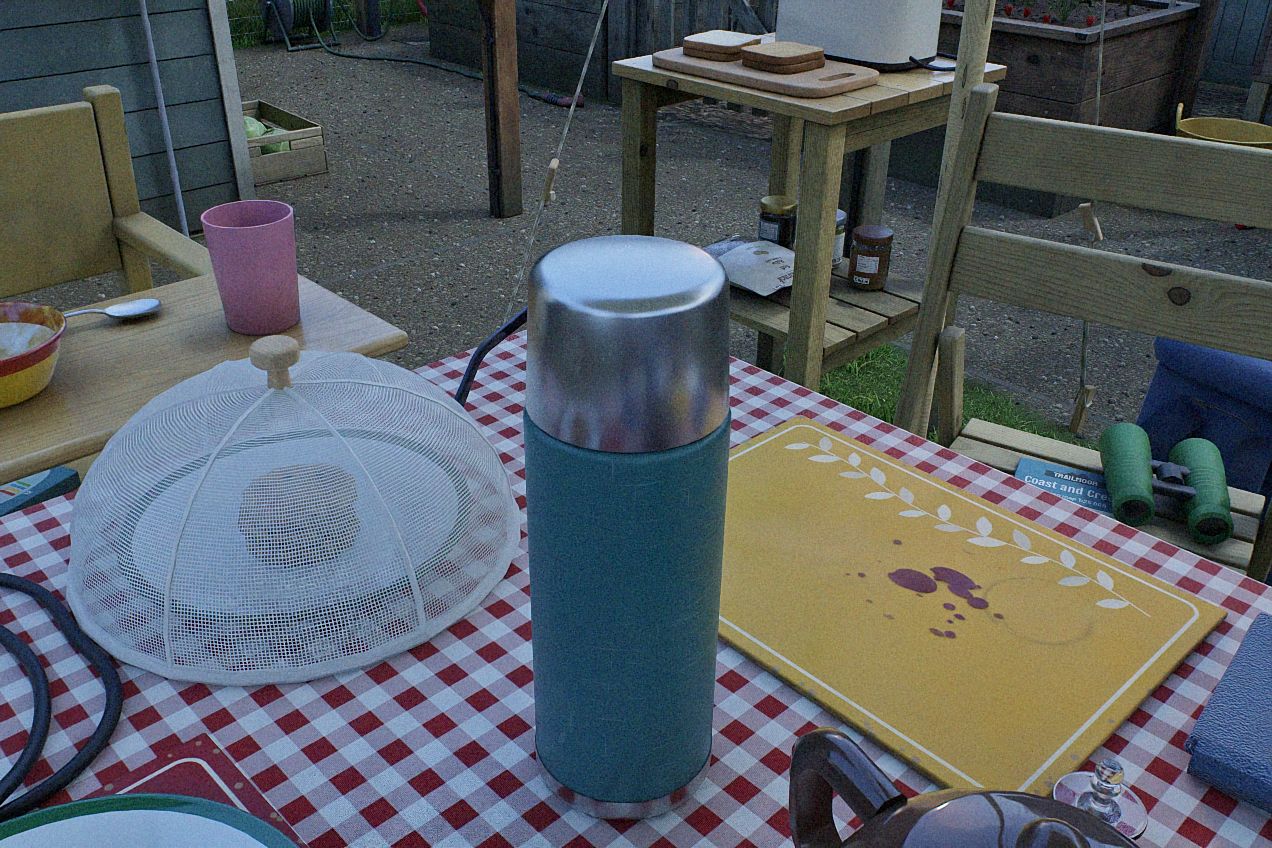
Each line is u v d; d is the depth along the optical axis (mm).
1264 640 562
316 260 3119
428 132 4336
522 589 625
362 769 508
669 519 409
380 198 3611
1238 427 1505
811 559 644
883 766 513
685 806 491
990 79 1891
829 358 1897
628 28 4617
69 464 1159
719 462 417
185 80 3091
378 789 498
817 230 1724
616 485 398
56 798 491
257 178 3692
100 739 513
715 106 4752
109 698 536
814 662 567
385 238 3282
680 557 420
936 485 716
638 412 386
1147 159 1147
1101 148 1167
